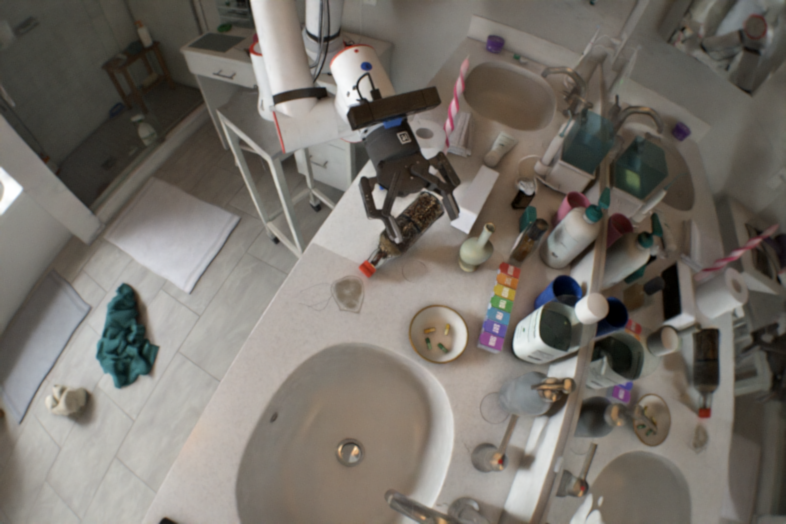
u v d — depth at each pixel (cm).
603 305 39.9
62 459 97.3
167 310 142.9
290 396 60.1
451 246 69.0
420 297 62.8
